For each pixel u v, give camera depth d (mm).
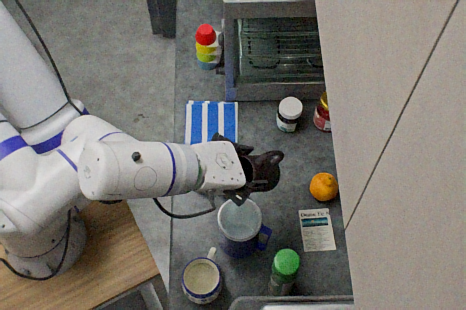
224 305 1313
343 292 1329
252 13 1261
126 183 935
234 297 1321
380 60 572
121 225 1513
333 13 808
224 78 1621
